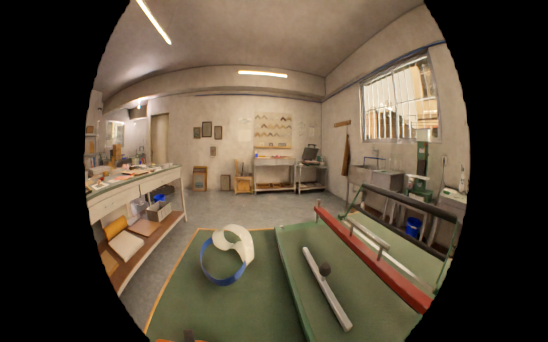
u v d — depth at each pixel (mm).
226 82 3236
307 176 4217
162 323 88
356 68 2377
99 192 273
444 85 515
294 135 4034
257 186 3542
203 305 181
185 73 2945
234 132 3667
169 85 2855
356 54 2293
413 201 259
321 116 4181
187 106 3306
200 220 1976
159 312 107
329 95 3626
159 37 1483
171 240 1314
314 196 3377
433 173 878
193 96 3324
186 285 212
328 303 187
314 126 4152
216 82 3177
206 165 3558
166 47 1859
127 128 4115
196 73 3024
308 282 247
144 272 657
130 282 409
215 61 2953
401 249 279
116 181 571
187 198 2778
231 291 236
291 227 486
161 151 3277
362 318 131
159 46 1715
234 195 3321
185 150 3388
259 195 3423
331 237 406
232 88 3450
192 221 1895
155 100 3006
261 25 1978
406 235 234
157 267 823
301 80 3656
